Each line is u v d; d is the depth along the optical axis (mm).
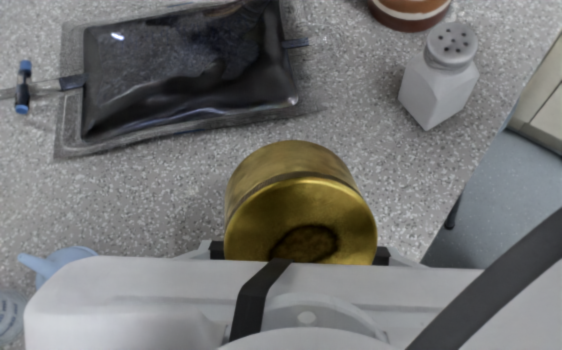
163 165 483
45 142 502
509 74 494
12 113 519
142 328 153
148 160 486
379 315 183
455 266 1312
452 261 1318
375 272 213
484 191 1387
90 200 474
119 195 474
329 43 525
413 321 180
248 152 482
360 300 189
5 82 535
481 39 513
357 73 508
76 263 209
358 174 464
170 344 153
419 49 514
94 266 210
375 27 528
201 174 476
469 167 459
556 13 519
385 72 506
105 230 461
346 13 538
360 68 510
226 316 180
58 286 181
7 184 487
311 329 119
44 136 505
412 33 522
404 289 199
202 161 481
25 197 480
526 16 520
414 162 465
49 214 471
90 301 181
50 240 461
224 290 194
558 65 1084
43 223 468
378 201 453
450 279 208
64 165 490
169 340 153
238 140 487
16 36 559
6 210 476
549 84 1142
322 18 538
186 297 188
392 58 512
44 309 161
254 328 154
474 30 518
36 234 464
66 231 463
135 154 490
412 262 246
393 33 524
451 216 1267
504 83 491
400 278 208
